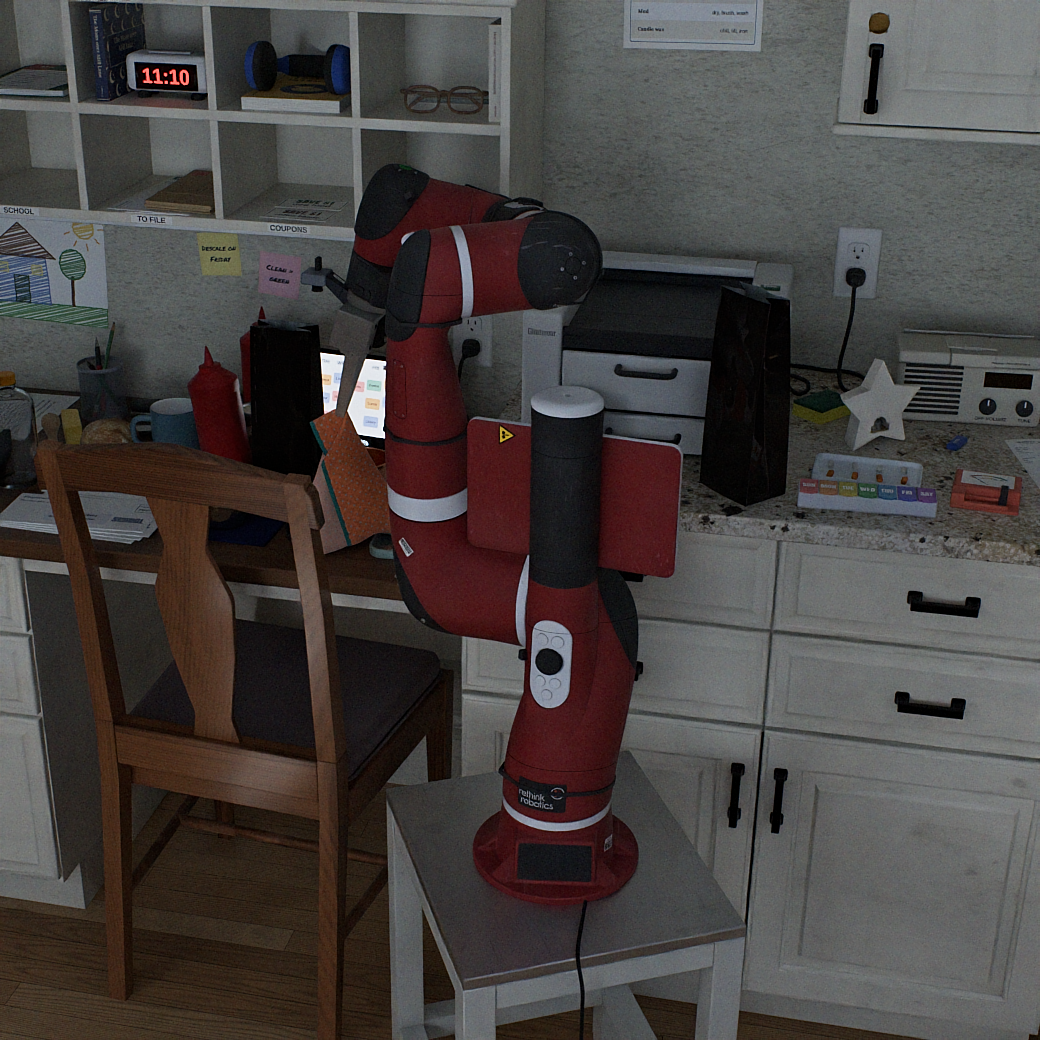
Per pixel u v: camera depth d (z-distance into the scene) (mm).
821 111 2560
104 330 2992
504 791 2009
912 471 2321
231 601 2307
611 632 1943
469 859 2055
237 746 2449
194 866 2995
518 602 1959
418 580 1999
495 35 2376
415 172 2196
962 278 2618
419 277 1813
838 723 2322
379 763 2562
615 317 2413
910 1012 2491
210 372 2542
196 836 3079
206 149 2794
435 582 1990
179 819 2826
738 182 2633
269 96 2499
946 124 2317
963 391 2473
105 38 2514
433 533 1968
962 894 2388
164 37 2729
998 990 2454
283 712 2591
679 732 2378
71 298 2979
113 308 2970
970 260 2604
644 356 2316
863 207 2606
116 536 2479
